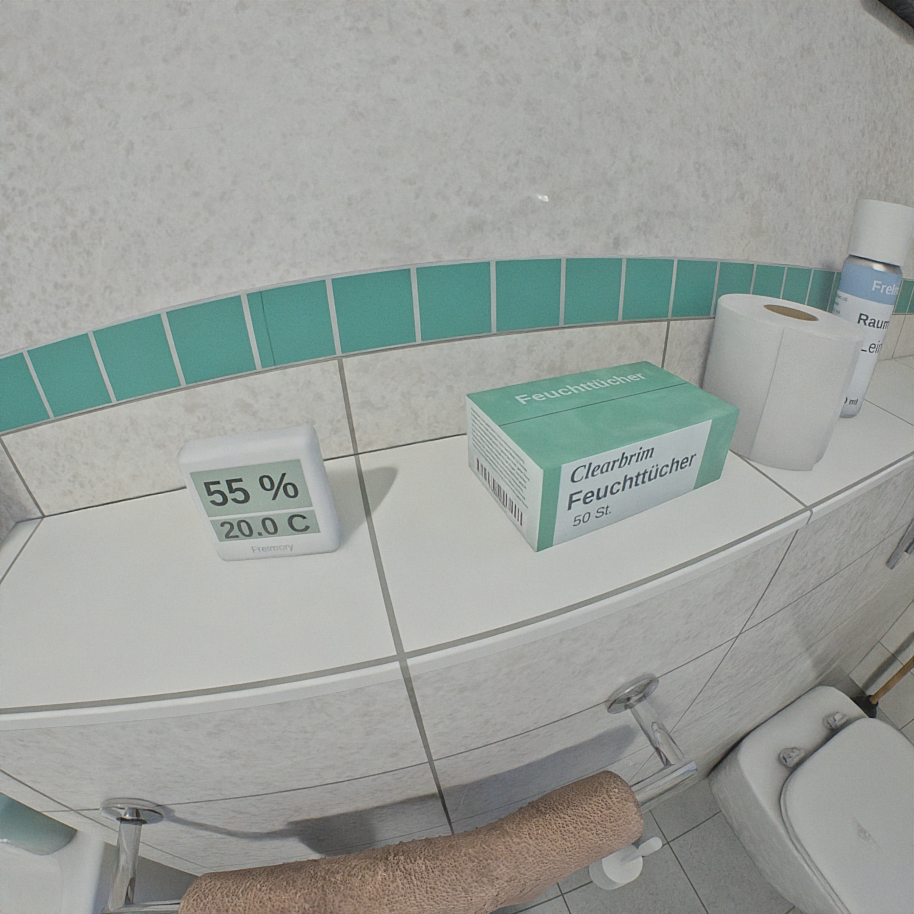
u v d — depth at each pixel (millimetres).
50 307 191
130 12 132
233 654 162
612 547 211
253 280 228
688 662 277
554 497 196
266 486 187
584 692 239
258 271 227
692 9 200
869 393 362
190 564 207
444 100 206
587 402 237
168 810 197
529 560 207
